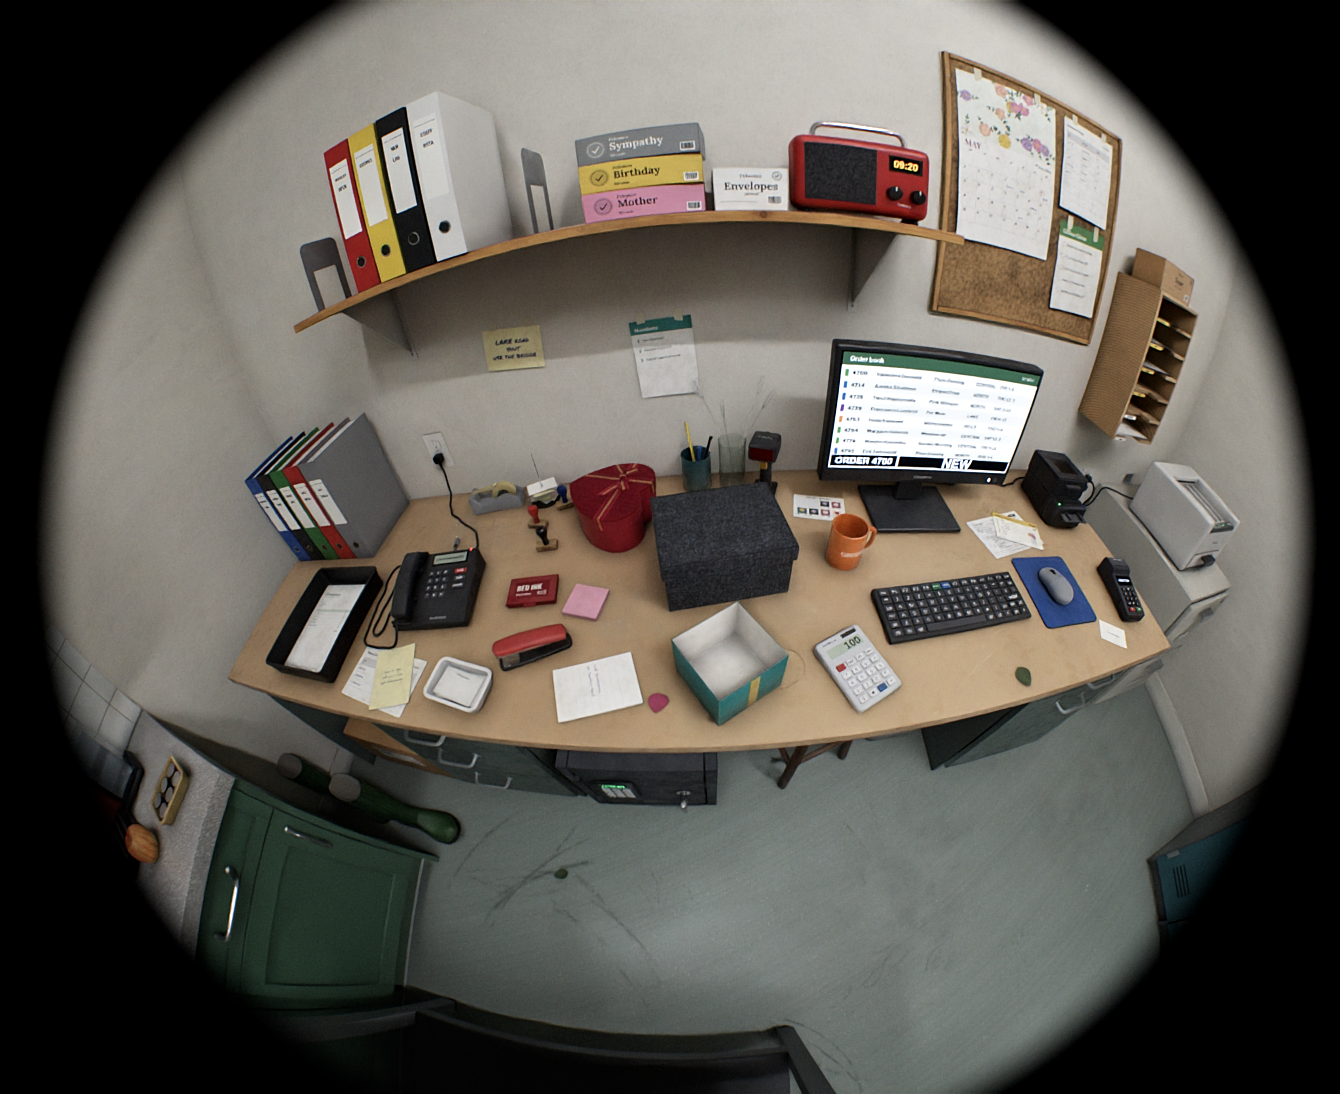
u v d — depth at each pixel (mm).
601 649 749
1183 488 676
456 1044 421
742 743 599
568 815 1133
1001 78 321
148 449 494
